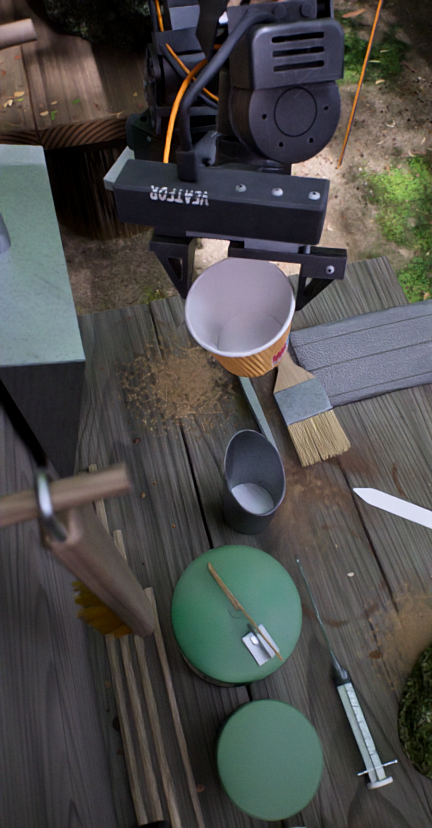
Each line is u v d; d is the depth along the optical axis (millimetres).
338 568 558
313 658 523
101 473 173
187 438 613
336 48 338
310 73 342
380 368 646
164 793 473
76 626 476
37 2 1000
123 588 265
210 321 540
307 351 652
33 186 405
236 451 505
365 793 479
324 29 332
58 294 367
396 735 498
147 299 1585
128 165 366
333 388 634
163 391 637
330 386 634
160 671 515
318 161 1823
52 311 360
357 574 556
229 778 385
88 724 436
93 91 900
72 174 1474
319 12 386
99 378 642
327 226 1708
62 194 1553
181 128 327
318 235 348
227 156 427
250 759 390
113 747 489
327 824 469
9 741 249
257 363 505
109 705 503
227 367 533
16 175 406
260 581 452
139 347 661
